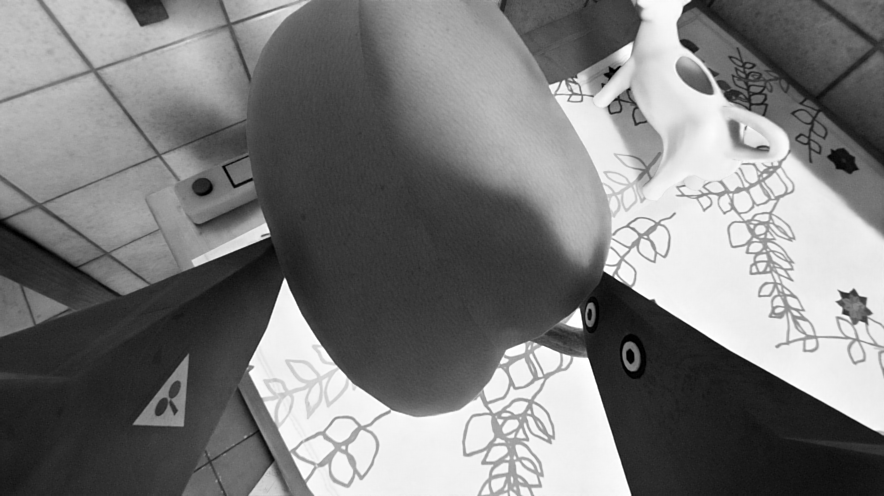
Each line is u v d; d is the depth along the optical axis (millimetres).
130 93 529
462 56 73
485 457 284
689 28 480
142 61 508
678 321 83
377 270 78
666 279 350
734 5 481
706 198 381
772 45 470
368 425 285
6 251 586
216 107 615
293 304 312
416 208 77
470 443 287
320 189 77
